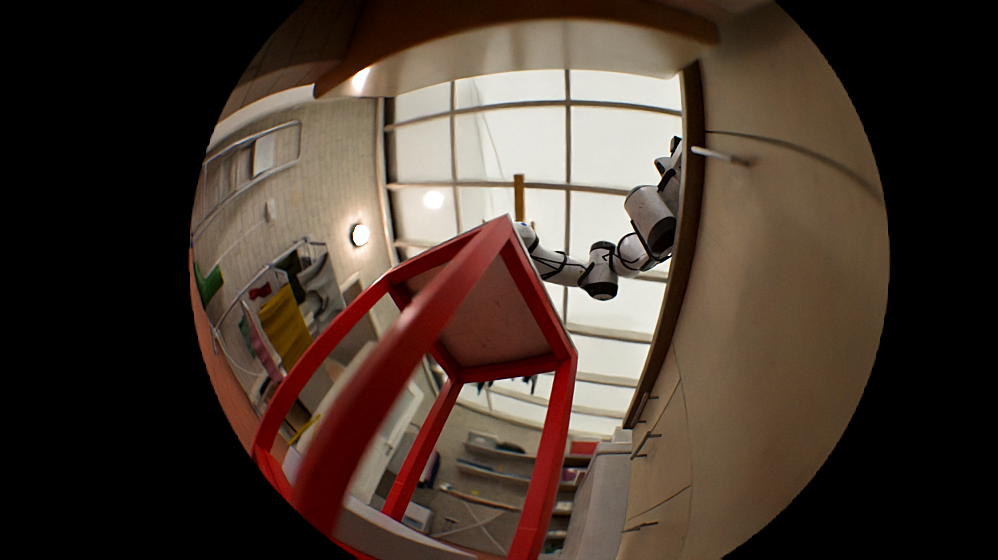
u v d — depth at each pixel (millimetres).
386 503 313
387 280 651
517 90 1883
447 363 756
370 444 148
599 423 3130
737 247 340
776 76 130
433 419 613
